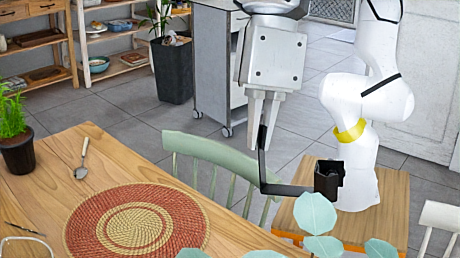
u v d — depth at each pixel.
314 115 2.852
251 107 0.483
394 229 0.926
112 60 3.692
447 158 2.146
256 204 1.871
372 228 0.936
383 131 2.392
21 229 0.643
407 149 2.309
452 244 0.717
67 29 2.943
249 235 0.722
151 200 0.800
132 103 2.922
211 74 2.475
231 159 0.942
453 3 1.942
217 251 0.675
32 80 2.865
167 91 2.913
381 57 0.915
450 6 1.957
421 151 2.250
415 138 2.259
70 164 0.905
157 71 2.888
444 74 2.063
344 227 0.945
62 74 3.040
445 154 2.150
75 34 3.301
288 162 2.250
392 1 0.914
